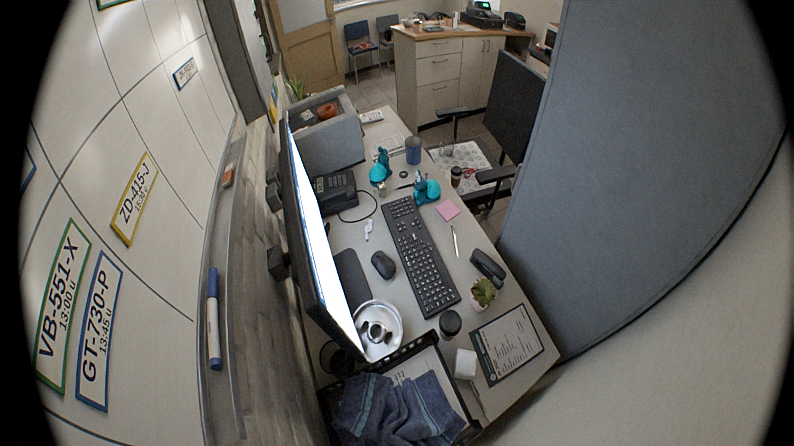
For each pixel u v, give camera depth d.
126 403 0.066
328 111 0.947
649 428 0.115
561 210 0.541
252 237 0.547
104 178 0.085
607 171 0.371
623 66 0.248
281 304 0.610
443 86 2.184
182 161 0.258
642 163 0.282
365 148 1.164
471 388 0.591
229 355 0.208
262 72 0.704
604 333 0.474
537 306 0.759
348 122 0.919
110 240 0.093
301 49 2.580
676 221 0.232
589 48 0.300
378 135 1.219
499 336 0.658
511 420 0.584
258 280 0.508
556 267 0.618
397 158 1.106
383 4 2.968
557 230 0.576
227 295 0.248
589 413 0.266
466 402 0.571
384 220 0.911
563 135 0.457
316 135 0.887
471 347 0.652
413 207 0.922
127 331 0.096
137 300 0.122
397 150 1.138
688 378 0.099
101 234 0.079
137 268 0.131
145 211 0.158
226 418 0.177
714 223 0.145
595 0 0.232
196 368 0.189
